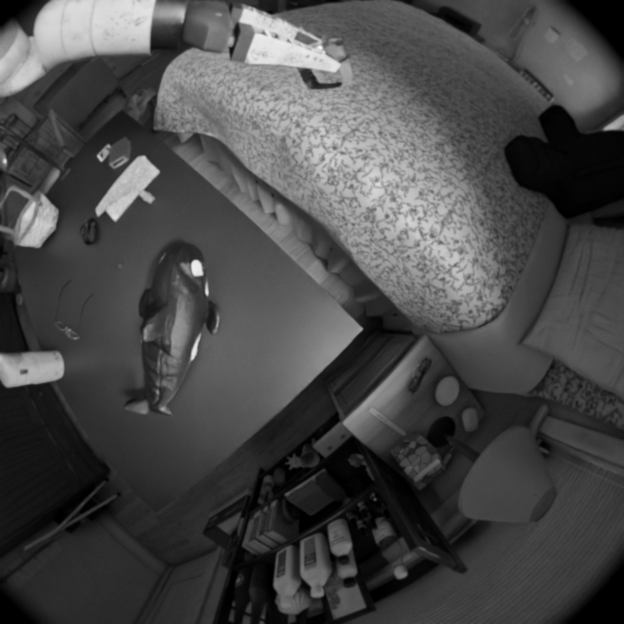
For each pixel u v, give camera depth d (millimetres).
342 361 1223
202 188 493
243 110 524
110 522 1056
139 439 450
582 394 289
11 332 1054
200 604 553
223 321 471
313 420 1201
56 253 486
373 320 1238
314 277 1255
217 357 466
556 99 760
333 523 465
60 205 500
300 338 468
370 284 991
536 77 734
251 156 711
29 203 392
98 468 1076
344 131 470
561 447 321
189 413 457
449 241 452
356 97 480
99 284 478
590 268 288
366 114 474
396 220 490
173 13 63
